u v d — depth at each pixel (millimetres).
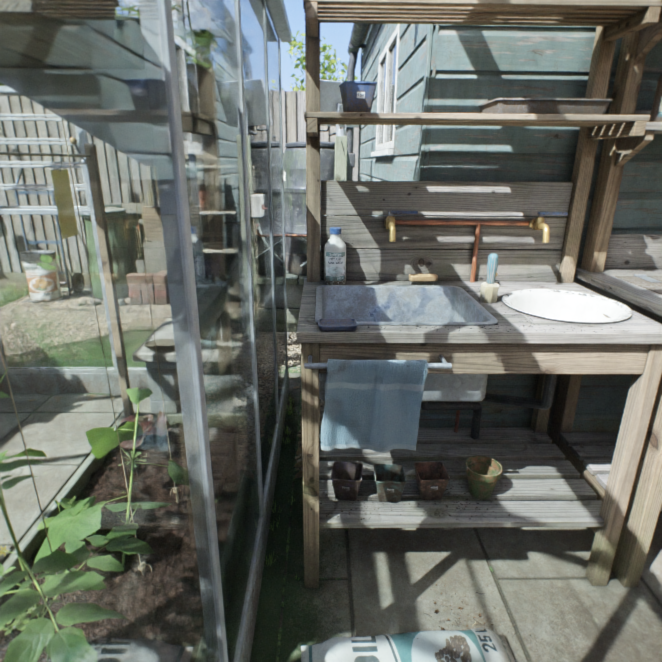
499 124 1439
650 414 1273
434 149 1596
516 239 1639
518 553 1593
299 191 3309
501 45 1499
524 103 1288
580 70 1525
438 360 1218
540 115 1272
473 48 1500
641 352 1219
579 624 1348
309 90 1461
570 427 1851
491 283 1409
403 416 1188
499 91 1541
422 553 1587
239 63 1108
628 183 1641
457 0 1218
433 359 1217
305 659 1220
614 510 1374
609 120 1280
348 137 4199
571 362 1225
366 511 1438
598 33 1443
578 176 1556
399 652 1136
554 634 1319
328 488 1538
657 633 1321
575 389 1797
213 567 855
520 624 1347
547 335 1179
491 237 1636
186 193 662
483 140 1589
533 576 1505
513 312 1336
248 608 1224
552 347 1211
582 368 1231
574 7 1244
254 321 1334
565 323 1247
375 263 1659
